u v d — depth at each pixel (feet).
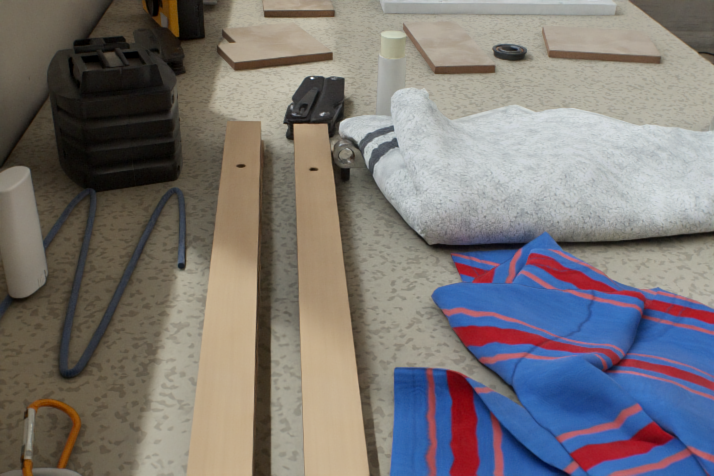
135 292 1.590
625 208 1.783
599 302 1.549
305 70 2.693
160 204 1.866
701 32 11.737
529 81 2.661
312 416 1.212
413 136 1.832
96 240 1.750
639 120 2.404
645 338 1.494
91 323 1.503
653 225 1.777
